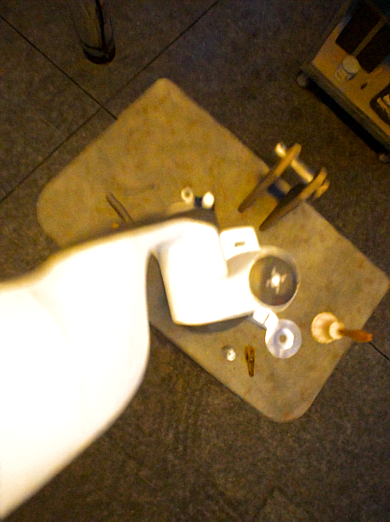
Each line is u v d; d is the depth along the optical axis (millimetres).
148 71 1599
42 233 1416
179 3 1677
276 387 696
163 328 669
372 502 1545
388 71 1626
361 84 1586
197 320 349
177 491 1389
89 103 1524
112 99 1548
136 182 694
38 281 167
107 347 154
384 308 1683
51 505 1295
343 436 1558
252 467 1460
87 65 1545
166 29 1645
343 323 743
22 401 109
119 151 695
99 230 214
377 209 1747
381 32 1408
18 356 115
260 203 741
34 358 119
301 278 737
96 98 1534
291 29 1786
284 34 1773
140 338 187
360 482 1546
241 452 1460
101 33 1318
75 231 659
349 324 746
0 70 1466
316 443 1529
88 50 1472
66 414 125
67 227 656
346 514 1514
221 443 1448
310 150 1714
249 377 688
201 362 676
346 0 1227
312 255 749
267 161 1659
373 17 1377
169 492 1383
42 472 121
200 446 1430
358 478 1546
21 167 1432
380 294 770
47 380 119
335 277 754
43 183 1442
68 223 658
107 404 151
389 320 1680
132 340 177
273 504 1458
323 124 1749
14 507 1271
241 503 1432
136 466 1371
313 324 723
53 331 133
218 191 726
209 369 678
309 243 752
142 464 1377
